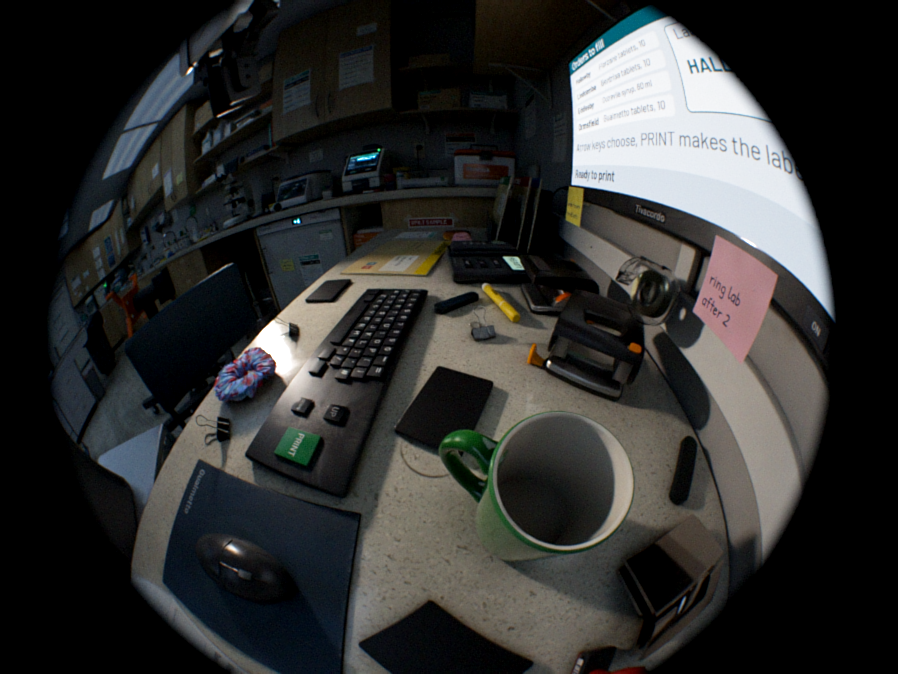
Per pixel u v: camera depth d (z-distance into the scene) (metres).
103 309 1.216
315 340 0.355
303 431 0.205
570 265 0.408
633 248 0.334
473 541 0.141
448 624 0.082
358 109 0.901
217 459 0.176
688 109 0.057
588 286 0.353
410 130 1.213
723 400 0.125
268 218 1.013
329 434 0.208
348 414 0.228
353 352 0.302
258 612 0.060
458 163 0.892
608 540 0.119
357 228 1.205
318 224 1.066
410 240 0.824
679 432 0.181
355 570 0.118
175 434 0.845
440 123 1.173
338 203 0.972
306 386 0.259
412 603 0.100
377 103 0.882
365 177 1.118
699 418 0.175
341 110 0.898
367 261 0.635
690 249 0.183
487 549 0.130
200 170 1.131
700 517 0.092
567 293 0.380
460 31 0.682
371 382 0.265
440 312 0.399
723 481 0.101
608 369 0.260
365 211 1.276
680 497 0.116
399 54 0.776
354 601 0.096
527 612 0.086
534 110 0.707
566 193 0.604
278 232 1.093
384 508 0.165
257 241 1.128
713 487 0.108
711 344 0.153
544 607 0.087
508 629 0.076
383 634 0.072
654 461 0.165
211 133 0.924
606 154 0.230
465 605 0.098
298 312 0.433
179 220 1.528
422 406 0.244
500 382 0.276
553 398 0.251
